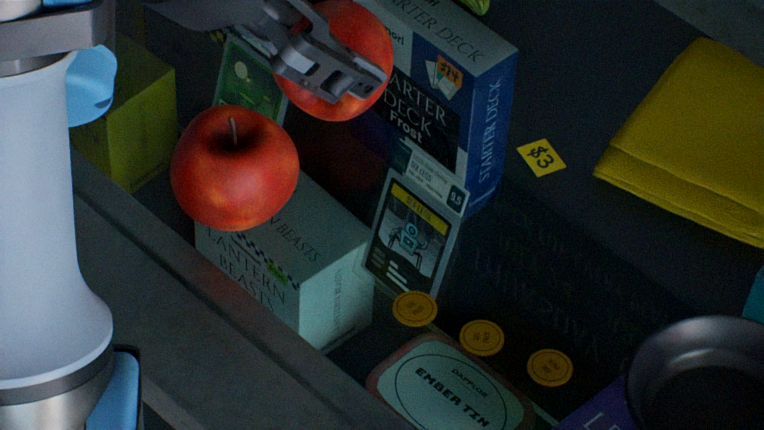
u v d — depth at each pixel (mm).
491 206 1628
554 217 1570
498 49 1431
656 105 1200
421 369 1680
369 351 1778
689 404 1058
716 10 1295
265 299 1736
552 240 1589
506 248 1645
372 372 1674
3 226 757
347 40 1148
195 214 1115
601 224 1528
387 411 1067
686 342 1071
